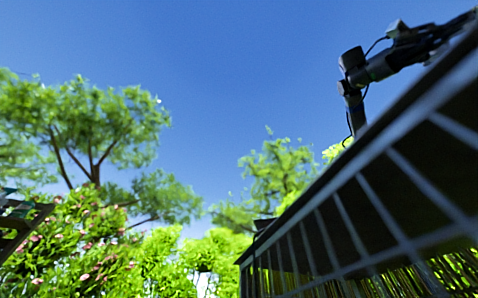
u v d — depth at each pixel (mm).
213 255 2203
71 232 1969
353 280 682
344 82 612
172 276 2035
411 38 419
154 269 2068
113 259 1895
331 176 308
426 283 577
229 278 2062
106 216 2339
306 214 337
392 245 483
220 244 2434
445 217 383
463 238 441
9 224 1349
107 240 2265
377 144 236
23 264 1706
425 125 238
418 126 204
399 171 296
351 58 541
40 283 1635
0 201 1403
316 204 317
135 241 2424
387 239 461
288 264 607
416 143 257
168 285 1964
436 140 253
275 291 1302
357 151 269
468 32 172
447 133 245
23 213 1396
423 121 200
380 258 204
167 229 2444
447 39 407
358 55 534
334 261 258
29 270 1715
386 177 306
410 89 207
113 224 2303
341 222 411
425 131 244
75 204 2376
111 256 1865
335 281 871
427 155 272
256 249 527
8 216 1309
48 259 1767
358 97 627
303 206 371
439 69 193
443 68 192
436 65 190
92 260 1770
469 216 377
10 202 1498
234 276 2181
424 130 243
